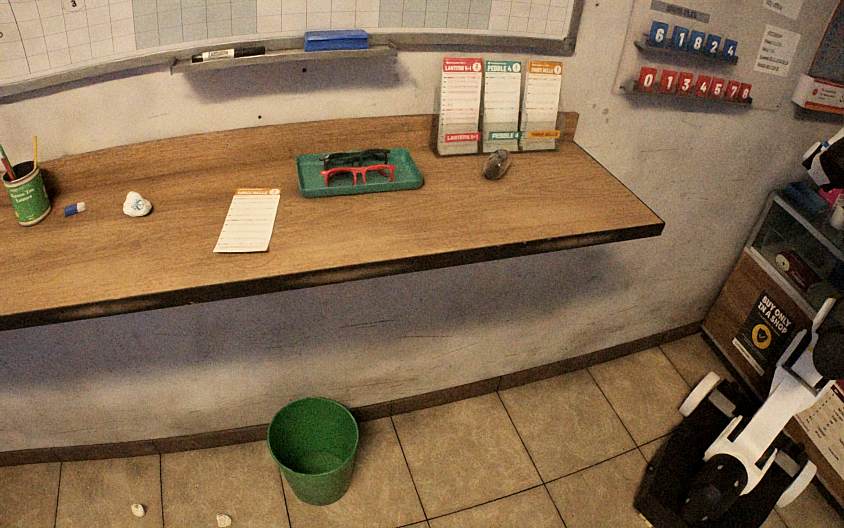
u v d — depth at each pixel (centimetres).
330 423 140.3
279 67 82.7
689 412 160.6
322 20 78.3
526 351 166.1
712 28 103.4
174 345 115.0
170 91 78.0
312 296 119.8
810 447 142.5
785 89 125.6
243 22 73.8
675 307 184.7
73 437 123.9
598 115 112.1
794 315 150.7
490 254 77.8
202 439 140.9
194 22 70.6
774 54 114.8
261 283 67.0
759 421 124.2
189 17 69.8
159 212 76.4
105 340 106.5
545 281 145.2
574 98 106.9
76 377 110.2
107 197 78.8
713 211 152.9
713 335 193.6
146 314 106.3
